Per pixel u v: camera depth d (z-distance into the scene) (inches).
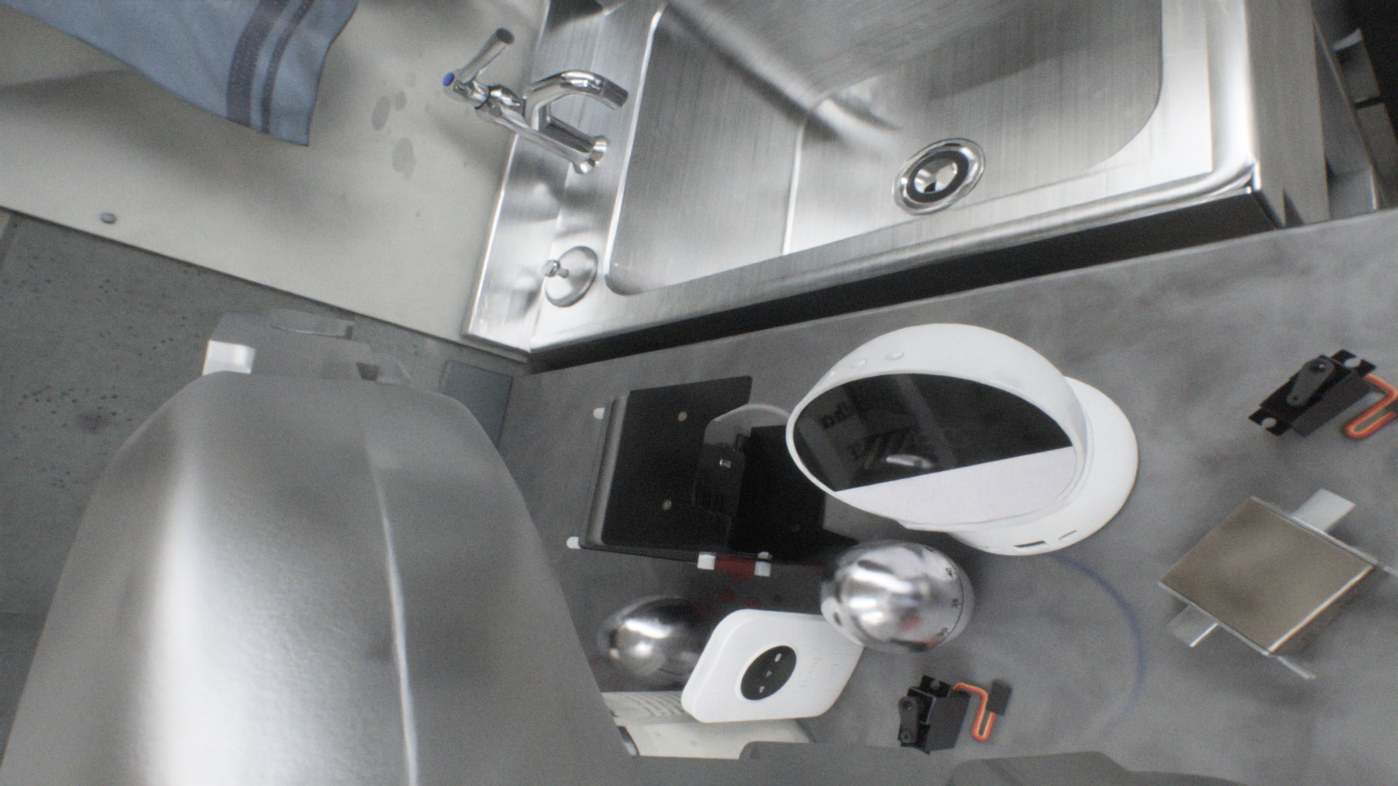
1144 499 13.55
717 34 31.72
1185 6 16.23
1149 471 13.63
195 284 22.63
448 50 28.77
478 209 28.91
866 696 15.82
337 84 25.83
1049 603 14.06
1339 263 12.71
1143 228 16.00
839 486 14.00
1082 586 13.79
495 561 2.69
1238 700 11.87
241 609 2.15
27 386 19.85
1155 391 13.96
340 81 25.91
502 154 29.87
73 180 20.76
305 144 22.10
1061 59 27.42
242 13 20.80
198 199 22.71
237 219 23.35
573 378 25.93
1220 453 13.01
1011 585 14.60
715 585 19.28
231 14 20.54
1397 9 31.53
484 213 29.07
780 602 17.87
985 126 28.69
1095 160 25.44
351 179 25.81
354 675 2.12
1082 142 25.94
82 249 20.91
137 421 21.33
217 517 2.39
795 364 19.73
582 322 27.35
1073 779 3.69
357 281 25.59
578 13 32.38
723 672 13.55
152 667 1.99
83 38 18.68
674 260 29.58
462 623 2.40
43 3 18.14
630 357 24.25
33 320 20.07
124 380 21.23
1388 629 11.01
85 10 18.62
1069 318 15.40
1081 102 26.40
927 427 12.17
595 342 26.95
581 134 29.15
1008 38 29.20
